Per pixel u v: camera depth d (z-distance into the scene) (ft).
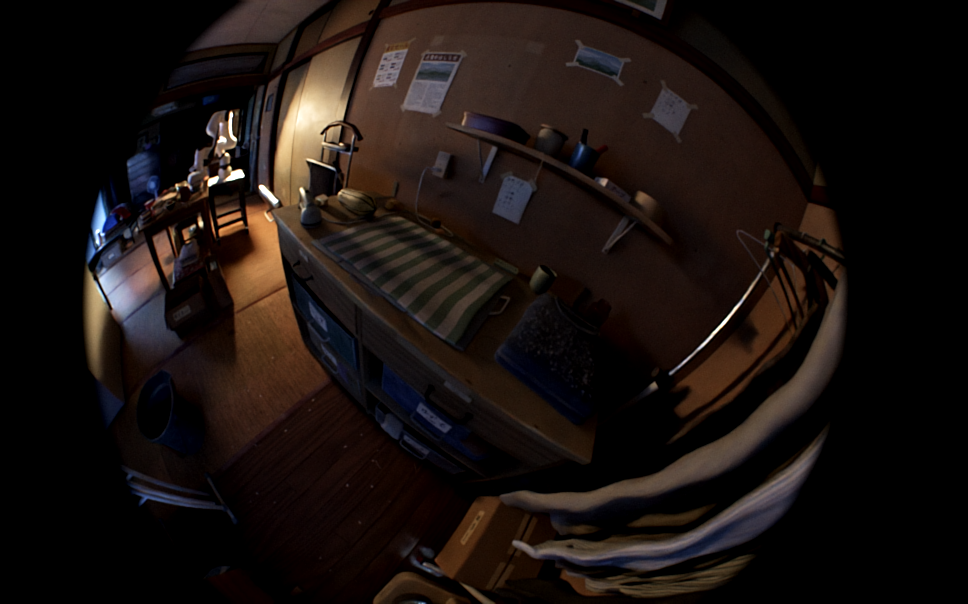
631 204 1.288
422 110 2.024
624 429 2.445
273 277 4.027
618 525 0.676
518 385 1.242
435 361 1.180
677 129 0.891
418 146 2.329
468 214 2.499
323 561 1.018
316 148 3.288
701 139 0.773
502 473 1.742
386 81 1.928
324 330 2.286
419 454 2.823
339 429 2.625
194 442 0.956
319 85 2.383
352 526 1.633
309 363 3.149
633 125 1.146
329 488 1.915
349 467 2.274
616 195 1.197
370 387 2.274
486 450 1.600
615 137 1.314
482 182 2.206
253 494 1.214
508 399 1.147
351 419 2.822
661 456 1.460
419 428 2.137
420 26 1.216
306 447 2.184
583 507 0.726
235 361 2.385
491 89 1.580
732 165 0.655
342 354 2.342
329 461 2.206
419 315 1.340
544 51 1.069
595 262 2.020
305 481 1.817
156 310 1.438
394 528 1.829
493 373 1.250
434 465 2.764
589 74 1.045
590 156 1.337
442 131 2.092
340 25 1.287
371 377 2.301
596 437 2.952
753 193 0.590
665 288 1.686
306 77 2.356
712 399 1.208
